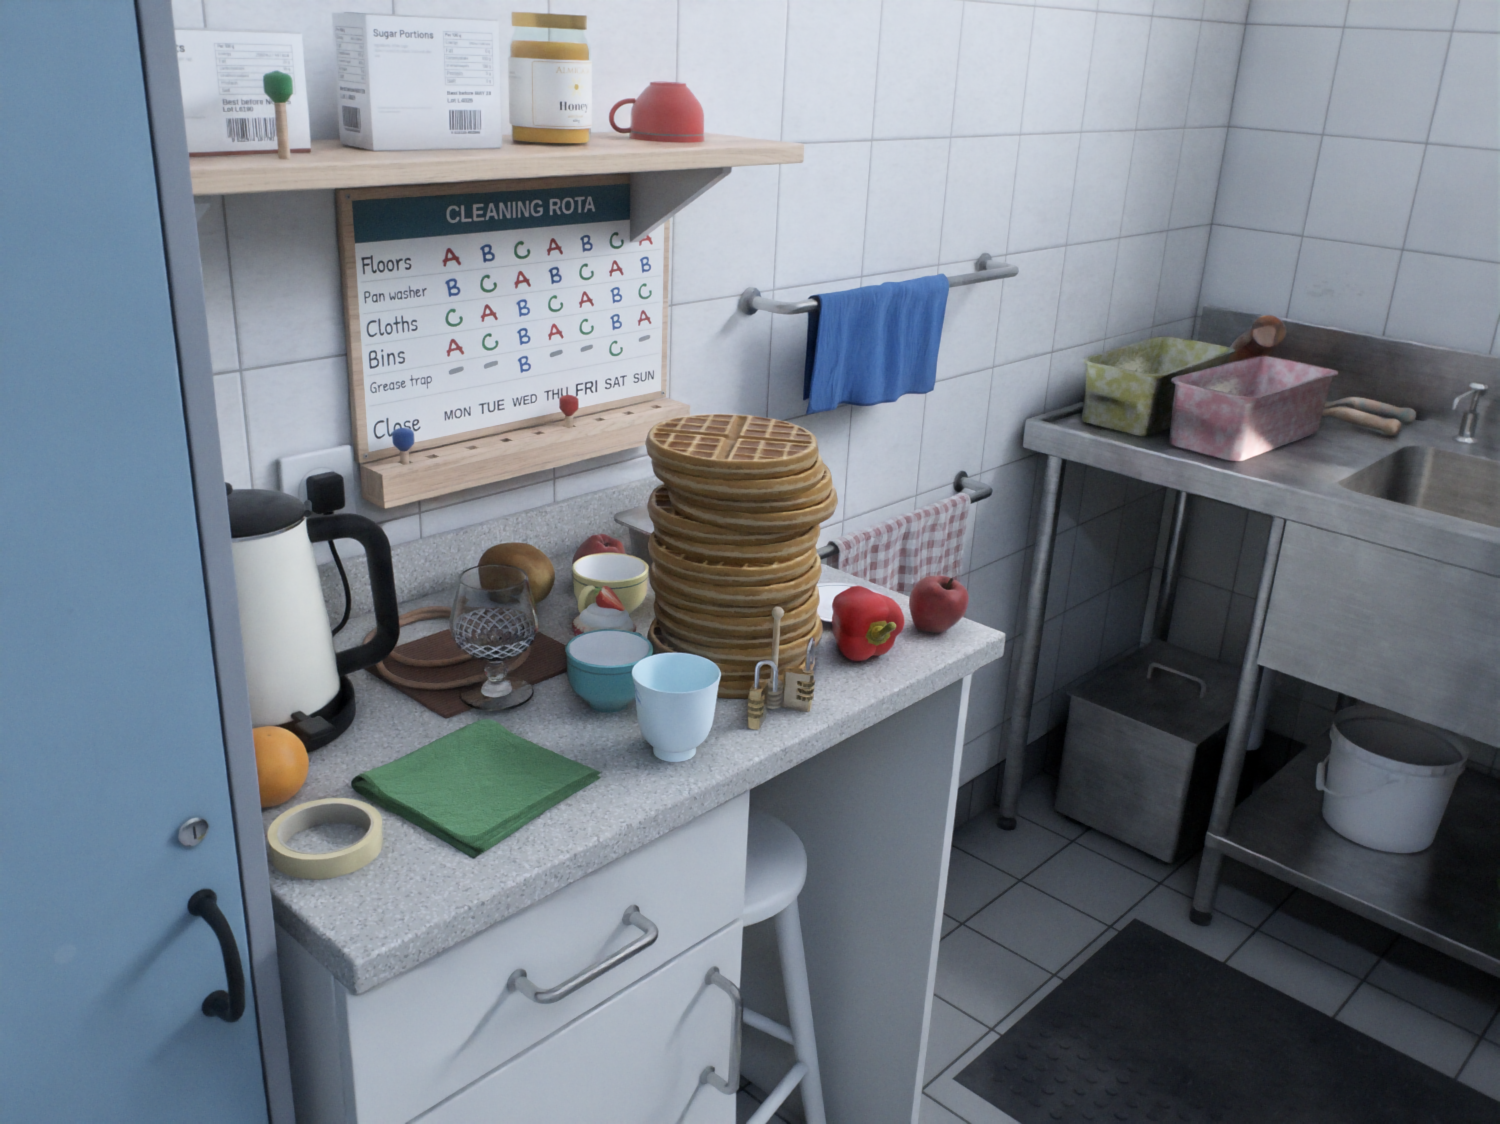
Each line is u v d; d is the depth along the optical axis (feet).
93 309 2.527
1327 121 8.649
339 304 4.583
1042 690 9.533
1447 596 6.665
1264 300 9.219
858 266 6.601
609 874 3.871
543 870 3.551
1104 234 8.292
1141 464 7.634
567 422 5.326
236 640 2.955
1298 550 7.138
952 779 5.392
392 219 4.585
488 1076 3.747
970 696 8.764
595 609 4.627
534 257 5.074
